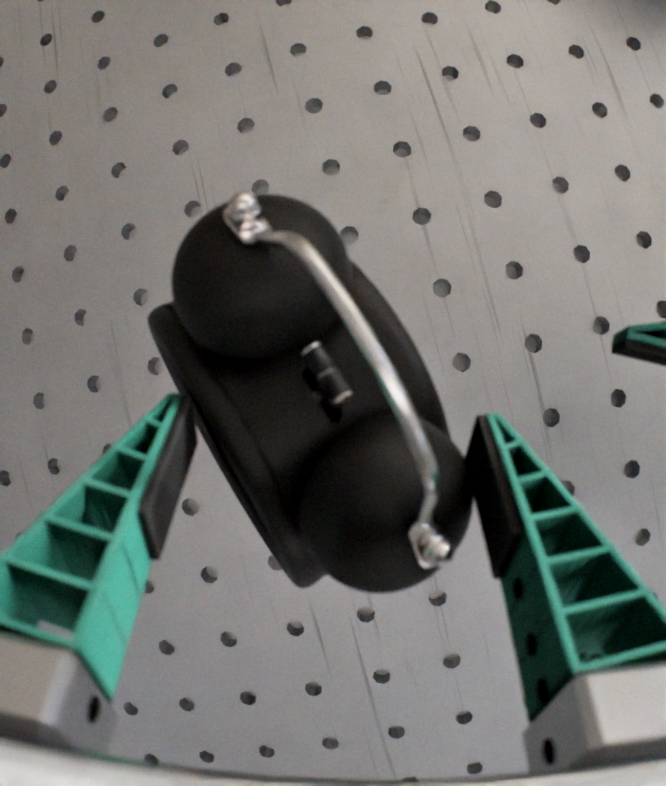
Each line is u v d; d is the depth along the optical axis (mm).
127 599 75
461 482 96
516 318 334
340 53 343
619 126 327
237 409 101
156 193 355
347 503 89
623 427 328
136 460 89
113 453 89
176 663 354
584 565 77
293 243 75
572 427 331
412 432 72
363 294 109
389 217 341
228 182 350
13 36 367
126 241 356
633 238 327
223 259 90
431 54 338
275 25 348
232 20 350
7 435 365
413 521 88
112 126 358
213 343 96
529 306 333
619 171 337
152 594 355
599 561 77
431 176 338
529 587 76
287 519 103
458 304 337
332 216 344
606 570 77
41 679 51
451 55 337
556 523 84
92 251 359
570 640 63
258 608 349
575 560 75
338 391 92
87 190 359
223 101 351
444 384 338
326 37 344
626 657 60
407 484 89
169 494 92
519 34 332
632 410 327
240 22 350
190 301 93
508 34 333
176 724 354
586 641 74
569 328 331
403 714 340
